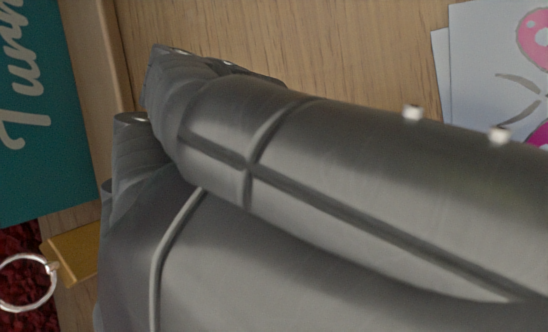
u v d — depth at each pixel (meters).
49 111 0.267
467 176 0.052
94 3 0.275
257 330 0.059
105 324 0.081
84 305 0.331
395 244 0.053
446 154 0.054
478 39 0.219
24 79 0.254
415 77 0.234
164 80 0.084
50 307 0.354
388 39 0.236
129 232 0.073
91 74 0.283
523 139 0.219
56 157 0.267
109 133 0.285
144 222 0.072
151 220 0.071
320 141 0.059
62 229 0.328
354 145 0.058
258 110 0.064
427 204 0.052
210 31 0.268
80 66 0.285
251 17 0.259
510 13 0.213
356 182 0.056
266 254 0.061
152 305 0.069
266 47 0.258
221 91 0.068
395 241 0.053
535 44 0.212
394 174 0.054
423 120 0.061
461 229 0.050
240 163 0.063
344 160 0.057
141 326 0.072
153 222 0.070
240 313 0.060
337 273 0.057
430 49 0.230
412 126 0.059
